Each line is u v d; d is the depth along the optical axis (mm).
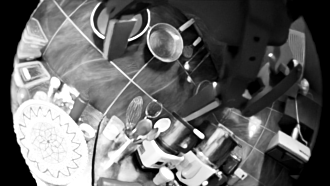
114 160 319
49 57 227
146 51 518
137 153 478
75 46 316
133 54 490
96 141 349
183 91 724
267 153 518
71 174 98
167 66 606
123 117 566
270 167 395
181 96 729
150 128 322
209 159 515
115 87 496
